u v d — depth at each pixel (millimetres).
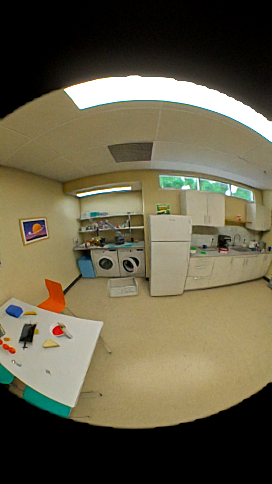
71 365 346
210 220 1706
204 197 1600
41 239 1556
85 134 596
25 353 299
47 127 288
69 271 2388
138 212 2801
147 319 1492
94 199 2731
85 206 2810
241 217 1902
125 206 2764
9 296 846
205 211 1690
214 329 1077
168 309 1662
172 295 2014
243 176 1239
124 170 1791
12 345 303
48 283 1300
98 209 2827
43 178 1324
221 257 1712
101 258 2645
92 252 2684
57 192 1814
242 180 1439
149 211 2084
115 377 583
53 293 1312
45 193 1494
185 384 405
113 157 1236
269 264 1656
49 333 566
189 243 1605
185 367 637
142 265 2685
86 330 667
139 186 2241
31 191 1170
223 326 1073
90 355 454
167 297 1973
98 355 874
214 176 1657
